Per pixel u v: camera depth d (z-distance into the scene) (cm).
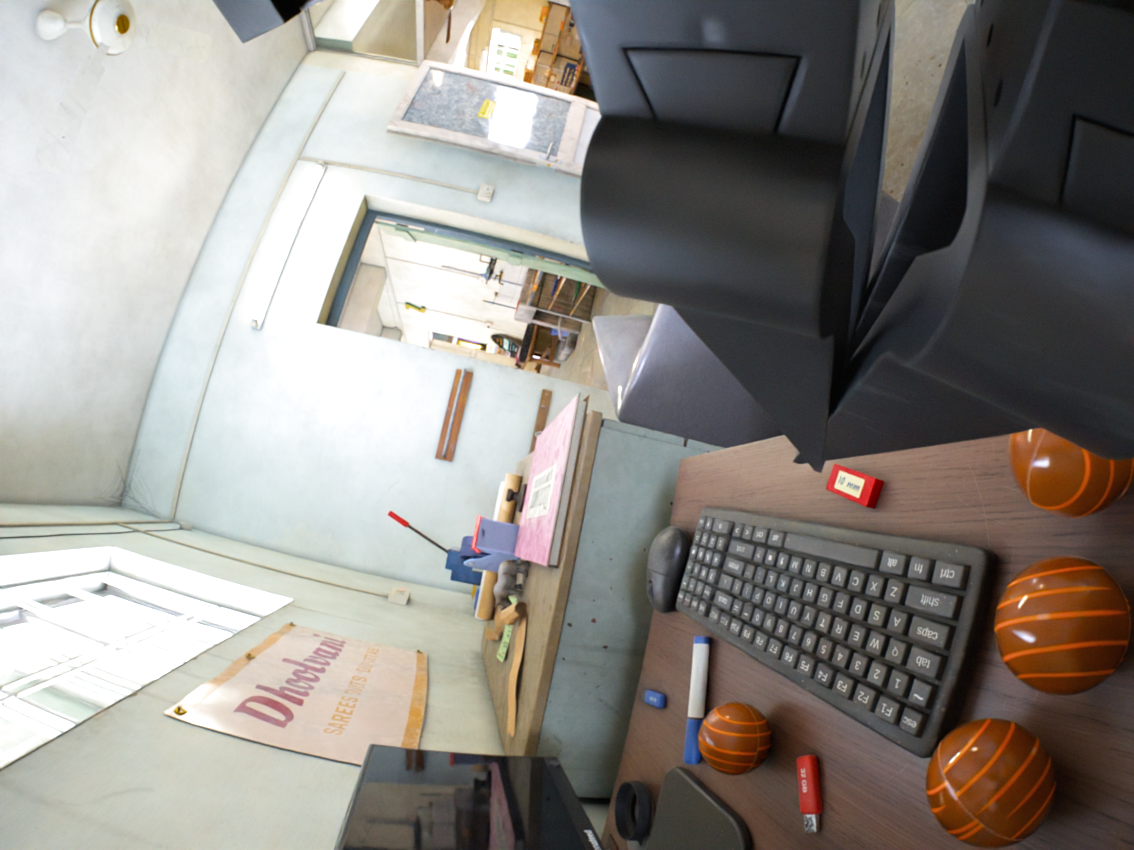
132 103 156.9
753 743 33.2
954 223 5.0
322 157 283.6
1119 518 15.4
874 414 5.6
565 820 41.0
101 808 37.2
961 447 25.8
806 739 32.0
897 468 30.9
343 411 269.7
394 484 271.3
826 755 29.5
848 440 6.8
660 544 60.1
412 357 281.9
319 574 222.6
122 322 204.6
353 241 296.3
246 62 226.9
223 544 225.2
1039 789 13.0
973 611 21.2
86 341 180.5
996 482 22.8
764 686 38.9
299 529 256.5
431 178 297.9
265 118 275.6
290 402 263.5
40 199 128.5
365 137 291.6
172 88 178.0
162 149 190.7
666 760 50.4
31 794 33.2
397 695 102.1
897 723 23.1
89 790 38.9
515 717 82.0
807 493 40.4
